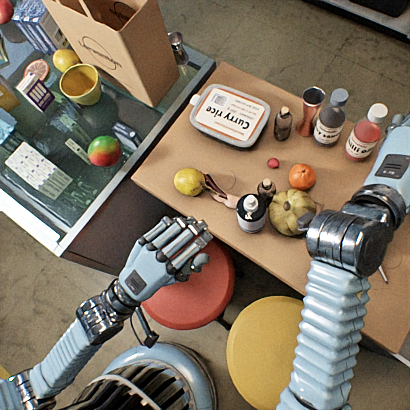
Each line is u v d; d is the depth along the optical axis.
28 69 1.003
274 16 2.094
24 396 0.703
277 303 0.982
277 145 0.830
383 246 0.395
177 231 0.557
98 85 0.884
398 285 0.697
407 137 0.466
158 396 1.047
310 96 0.745
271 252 0.751
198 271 0.546
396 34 1.907
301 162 0.808
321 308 0.403
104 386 0.937
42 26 0.910
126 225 1.024
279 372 0.927
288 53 1.995
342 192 0.773
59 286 1.732
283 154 0.821
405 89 1.827
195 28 2.144
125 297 0.596
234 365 0.947
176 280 0.568
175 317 1.007
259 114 0.810
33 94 0.898
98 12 0.909
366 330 0.679
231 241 0.770
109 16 0.897
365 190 0.433
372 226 0.376
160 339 1.589
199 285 1.027
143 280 0.568
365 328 0.681
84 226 0.843
